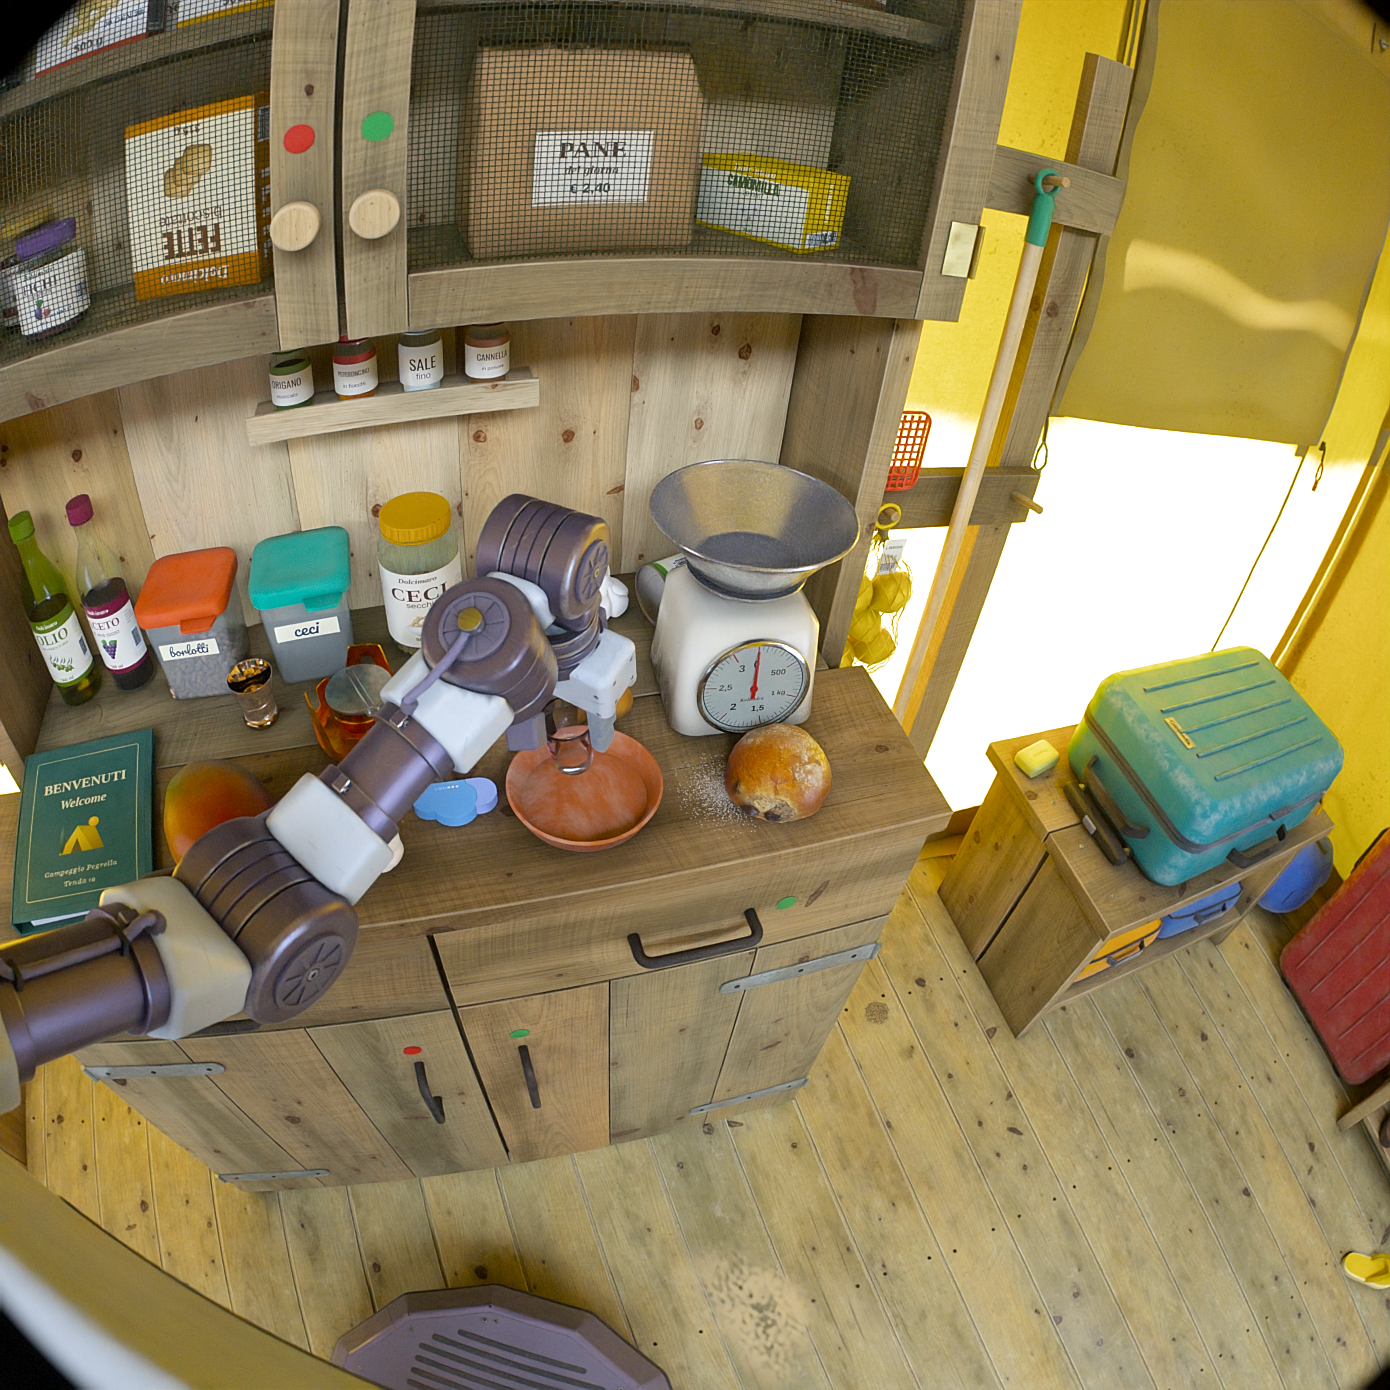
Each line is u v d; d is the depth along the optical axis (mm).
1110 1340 1097
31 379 440
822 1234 1277
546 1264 1186
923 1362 1092
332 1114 950
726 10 489
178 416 728
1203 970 1728
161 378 691
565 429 911
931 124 600
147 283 546
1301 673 1939
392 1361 829
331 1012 773
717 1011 1022
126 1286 125
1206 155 873
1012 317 884
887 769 883
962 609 1295
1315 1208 1251
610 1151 1360
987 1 469
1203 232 993
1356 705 1764
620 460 962
